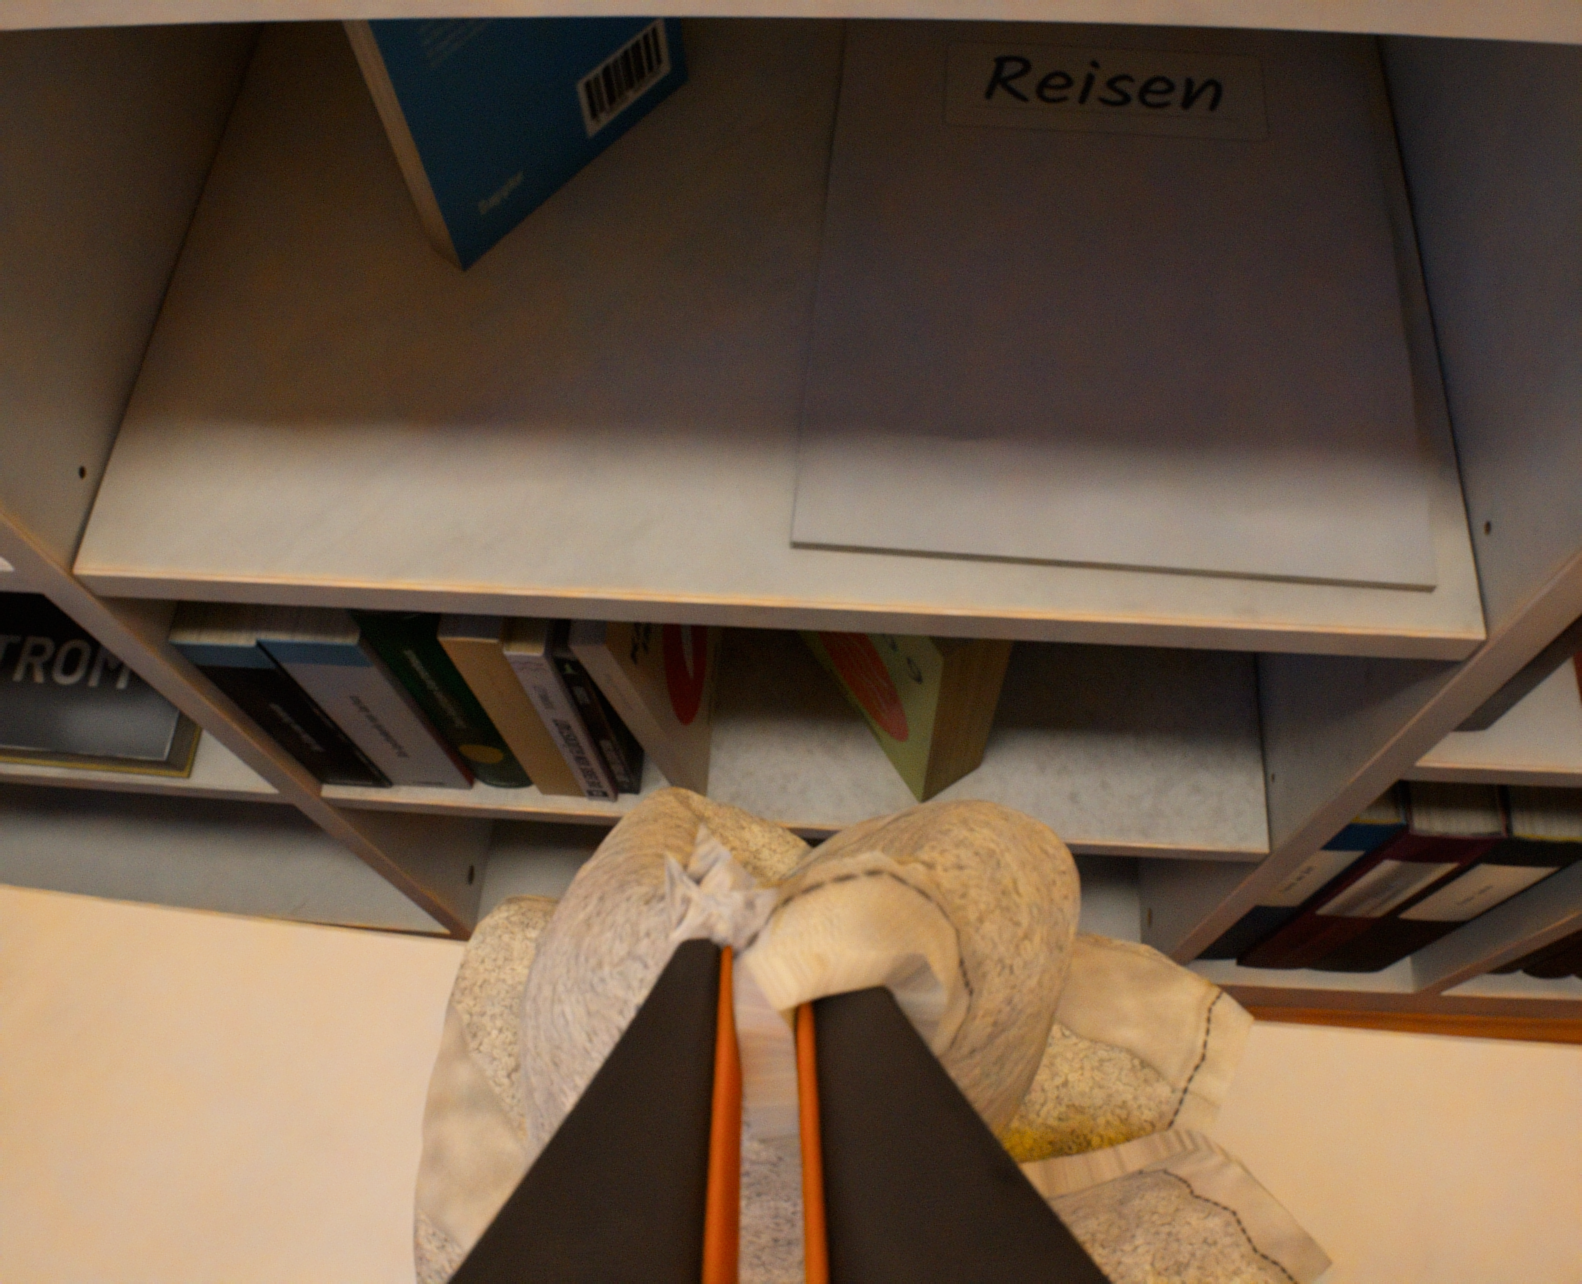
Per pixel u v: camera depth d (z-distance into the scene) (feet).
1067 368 1.537
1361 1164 1.020
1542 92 1.296
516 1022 1.059
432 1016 1.112
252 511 1.540
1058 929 0.530
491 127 1.556
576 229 1.695
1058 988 0.596
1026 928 0.439
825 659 2.264
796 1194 0.492
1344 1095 1.043
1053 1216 0.241
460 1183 0.972
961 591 1.443
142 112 1.613
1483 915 2.696
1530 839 2.090
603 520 1.507
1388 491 1.444
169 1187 1.062
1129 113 1.704
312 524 1.527
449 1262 0.976
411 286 1.670
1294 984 3.055
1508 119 1.373
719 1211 0.247
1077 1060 1.010
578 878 0.710
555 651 1.736
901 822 0.944
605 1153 0.261
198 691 1.838
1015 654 2.301
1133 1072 1.001
